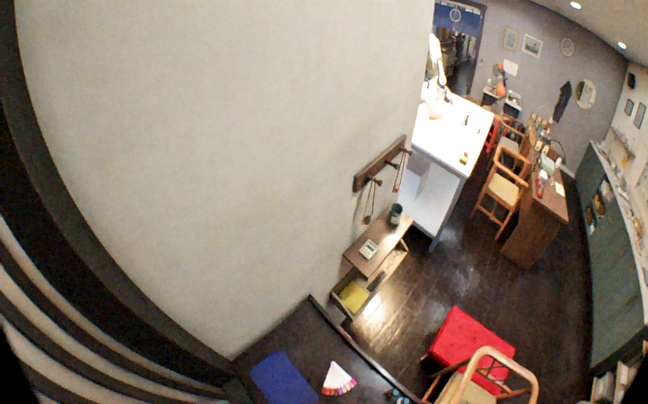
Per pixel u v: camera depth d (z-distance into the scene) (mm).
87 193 169
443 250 1965
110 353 136
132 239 242
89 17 116
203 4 224
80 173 156
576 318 924
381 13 491
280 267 582
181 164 283
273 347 624
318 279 814
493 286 1568
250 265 483
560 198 1353
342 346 641
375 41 516
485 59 3744
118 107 185
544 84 2848
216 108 298
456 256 1894
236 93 314
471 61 9609
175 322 347
